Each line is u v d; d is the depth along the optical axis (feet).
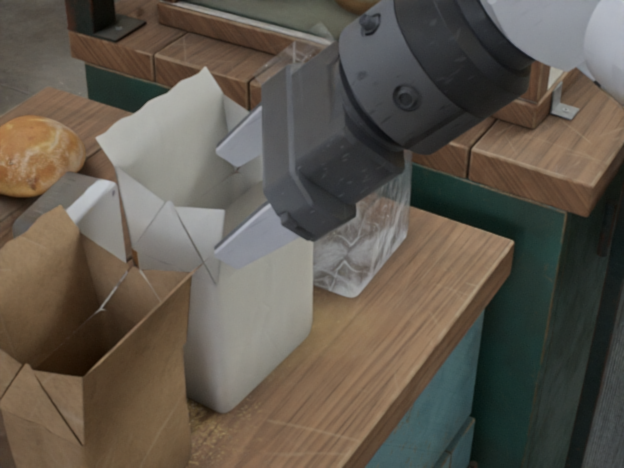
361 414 2.713
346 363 2.859
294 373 2.828
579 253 3.646
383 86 1.988
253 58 3.840
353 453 2.622
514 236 3.461
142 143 2.527
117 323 2.482
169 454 2.479
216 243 2.394
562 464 4.737
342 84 2.079
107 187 2.786
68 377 2.039
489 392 3.855
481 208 3.473
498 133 3.451
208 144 2.720
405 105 1.980
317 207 2.098
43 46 10.437
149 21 4.080
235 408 2.727
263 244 2.243
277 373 2.828
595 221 3.718
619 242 3.455
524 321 3.612
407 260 3.205
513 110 3.465
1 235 3.291
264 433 2.660
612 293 3.567
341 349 2.902
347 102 2.071
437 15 1.914
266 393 2.770
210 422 2.688
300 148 2.118
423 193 3.563
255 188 2.403
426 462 3.327
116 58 3.971
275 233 2.219
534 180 3.316
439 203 3.550
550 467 4.489
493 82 1.938
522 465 3.956
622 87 1.641
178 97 2.631
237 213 2.385
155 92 3.956
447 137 2.062
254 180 2.813
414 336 2.943
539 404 3.855
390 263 3.193
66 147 3.433
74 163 3.458
